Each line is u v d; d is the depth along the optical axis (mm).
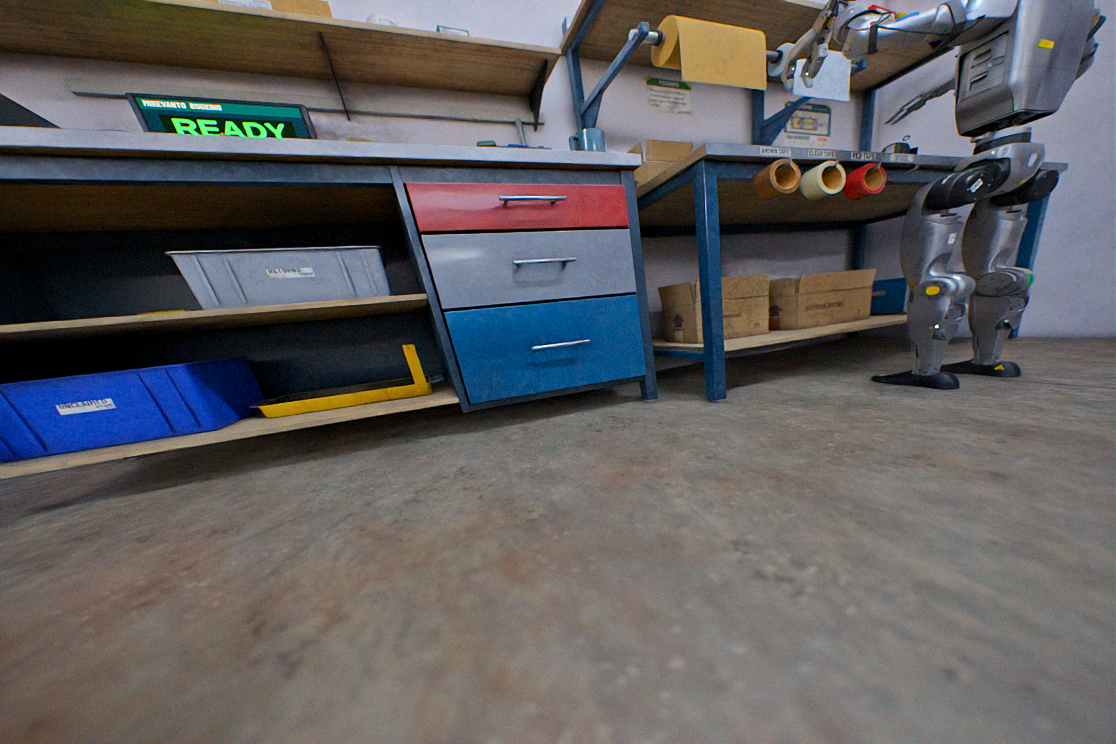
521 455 831
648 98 1449
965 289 905
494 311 920
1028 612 321
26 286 970
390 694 308
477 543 510
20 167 617
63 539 657
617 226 973
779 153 916
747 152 886
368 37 972
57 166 631
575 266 961
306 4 940
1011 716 247
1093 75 1292
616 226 972
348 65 1063
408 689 311
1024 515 447
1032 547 395
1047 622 310
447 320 888
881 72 1622
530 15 1247
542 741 262
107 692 339
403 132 1211
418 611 397
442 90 1218
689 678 295
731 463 676
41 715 323
